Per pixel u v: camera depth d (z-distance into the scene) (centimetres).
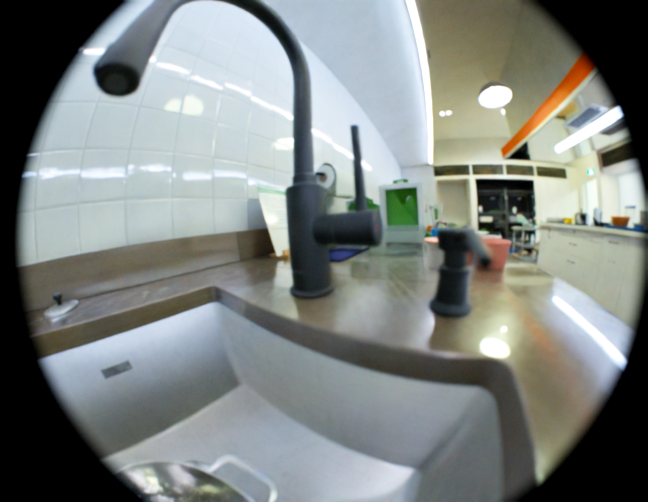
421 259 33.0
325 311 15.9
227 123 37.6
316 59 70.8
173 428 11.3
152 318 14.9
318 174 65.4
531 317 8.1
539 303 9.2
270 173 53.6
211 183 36.6
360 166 16.2
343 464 11.7
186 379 17.1
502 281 16.1
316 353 14.3
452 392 8.2
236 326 22.3
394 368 10.1
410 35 49.0
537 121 86.0
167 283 23.2
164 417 11.3
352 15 40.9
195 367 19.1
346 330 12.6
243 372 25.0
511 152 170.5
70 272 8.1
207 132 33.2
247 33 32.5
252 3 7.5
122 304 12.7
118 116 13.1
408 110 129.1
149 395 11.0
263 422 18.2
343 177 69.4
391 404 10.8
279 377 18.4
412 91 100.9
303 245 18.8
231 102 37.0
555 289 9.8
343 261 36.8
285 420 19.1
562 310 6.6
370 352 11.0
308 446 14.7
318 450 14.1
